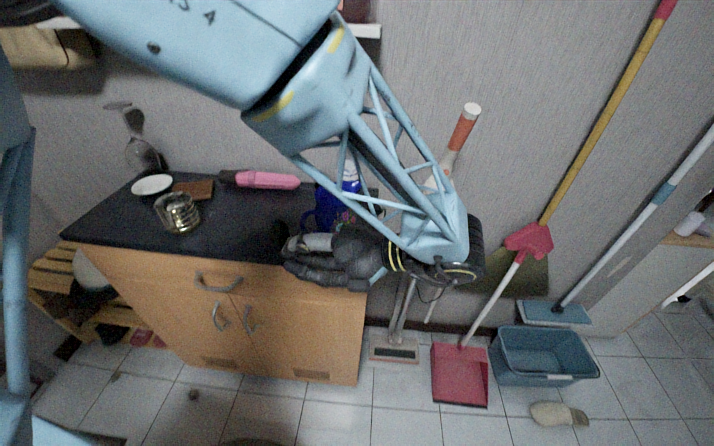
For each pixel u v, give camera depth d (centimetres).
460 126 53.5
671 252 96.7
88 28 8.8
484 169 78.6
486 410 111.8
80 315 98.0
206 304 76.1
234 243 61.3
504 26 56.0
